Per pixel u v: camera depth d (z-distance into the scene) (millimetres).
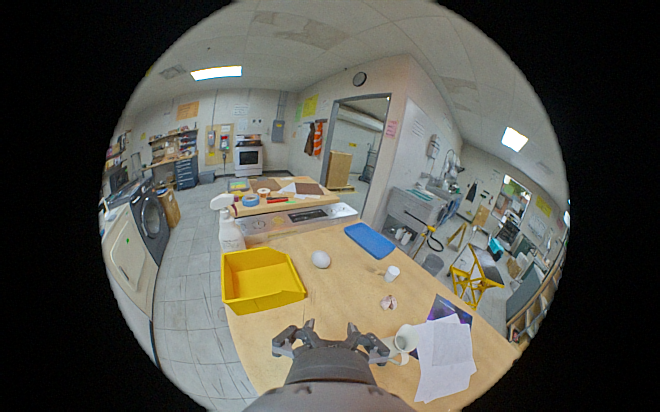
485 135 1903
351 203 3320
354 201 3461
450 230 3039
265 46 906
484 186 3254
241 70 1495
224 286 269
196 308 682
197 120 2198
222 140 2964
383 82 1340
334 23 547
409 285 493
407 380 159
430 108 1565
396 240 1969
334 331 315
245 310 285
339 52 1218
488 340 159
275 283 416
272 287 400
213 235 1552
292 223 665
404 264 604
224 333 636
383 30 548
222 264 321
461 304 381
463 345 204
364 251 652
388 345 235
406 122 1426
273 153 4219
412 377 164
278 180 1207
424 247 2213
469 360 130
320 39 895
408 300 428
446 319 330
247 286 374
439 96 1552
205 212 1929
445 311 364
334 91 2162
